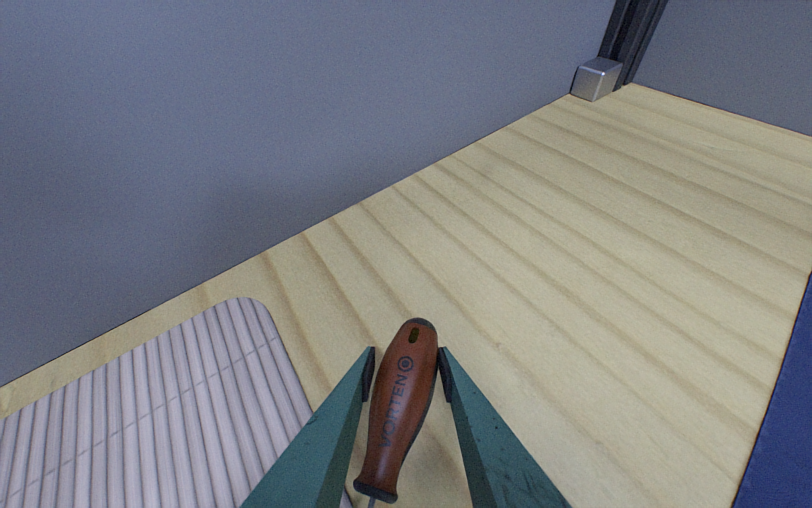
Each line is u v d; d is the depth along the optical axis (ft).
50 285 0.525
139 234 0.554
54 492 0.456
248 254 0.711
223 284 0.680
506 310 0.569
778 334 0.493
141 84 0.435
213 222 0.617
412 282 0.630
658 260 0.600
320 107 0.596
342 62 0.568
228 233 0.650
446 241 0.688
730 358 0.479
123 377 0.558
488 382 0.495
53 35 0.367
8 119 0.387
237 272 0.698
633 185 0.733
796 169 0.709
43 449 0.496
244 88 0.507
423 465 0.436
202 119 0.501
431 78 0.695
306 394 0.514
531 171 0.805
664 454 0.415
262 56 0.494
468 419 0.294
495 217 0.717
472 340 0.541
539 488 0.212
